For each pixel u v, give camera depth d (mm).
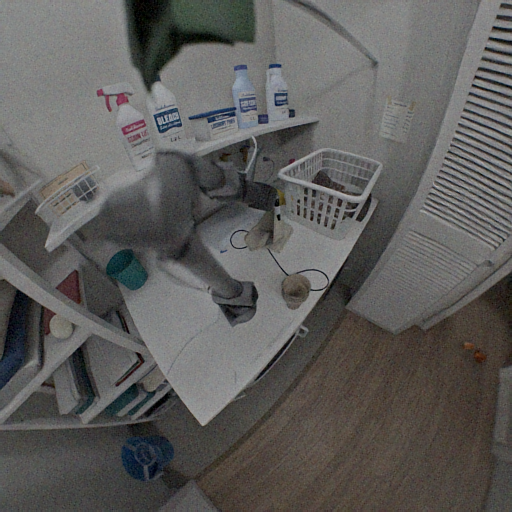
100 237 567
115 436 675
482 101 180
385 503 370
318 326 1322
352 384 988
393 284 897
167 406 863
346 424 813
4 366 153
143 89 403
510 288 1010
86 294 598
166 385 768
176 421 918
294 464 687
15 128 180
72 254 472
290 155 1104
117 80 324
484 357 701
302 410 932
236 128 567
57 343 295
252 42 136
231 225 816
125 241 132
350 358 1115
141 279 625
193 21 74
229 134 562
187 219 152
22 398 178
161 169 128
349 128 725
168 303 579
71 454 341
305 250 673
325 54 509
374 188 845
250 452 771
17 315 250
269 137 981
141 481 495
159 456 608
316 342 1241
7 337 194
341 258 628
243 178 412
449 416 599
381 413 800
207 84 547
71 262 501
